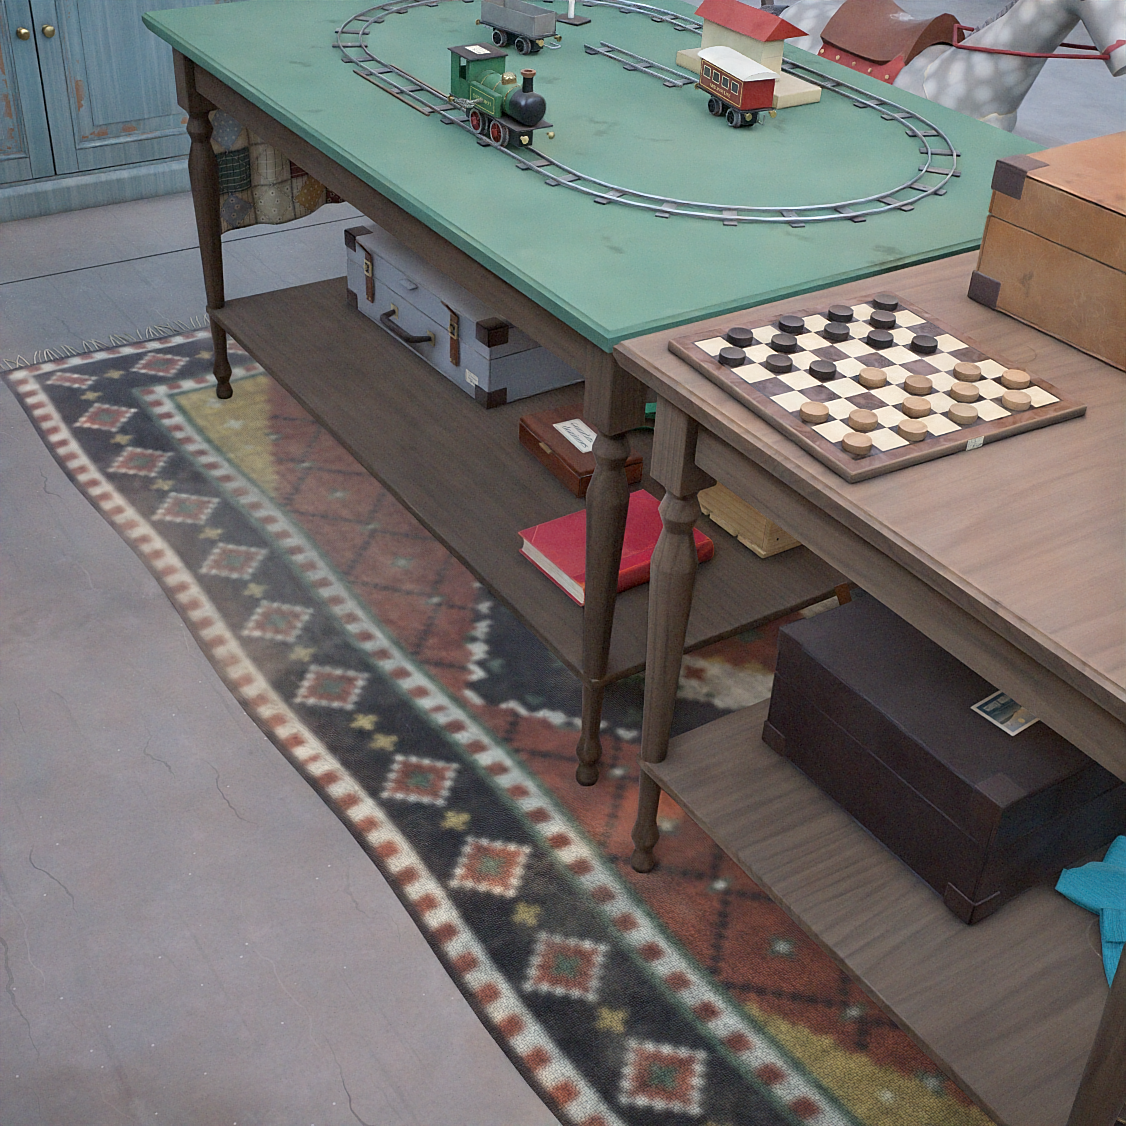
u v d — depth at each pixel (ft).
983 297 5.516
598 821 6.720
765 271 5.858
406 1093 5.529
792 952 6.147
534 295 5.700
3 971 5.901
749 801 5.948
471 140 6.949
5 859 6.388
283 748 7.041
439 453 8.065
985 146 7.222
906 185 6.649
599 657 6.465
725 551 7.412
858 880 5.623
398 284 8.919
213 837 6.551
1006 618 3.937
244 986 5.896
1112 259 5.022
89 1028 5.699
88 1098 5.449
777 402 4.746
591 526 6.080
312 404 8.445
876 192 6.636
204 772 6.886
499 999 5.892
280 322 9.284
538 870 6.457
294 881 6.362
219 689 7.376
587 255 5.906
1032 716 5.536
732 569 7.285
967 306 5.516
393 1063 5.634
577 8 8.965
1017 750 5.378
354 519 8.658
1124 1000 4.142
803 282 5.791
